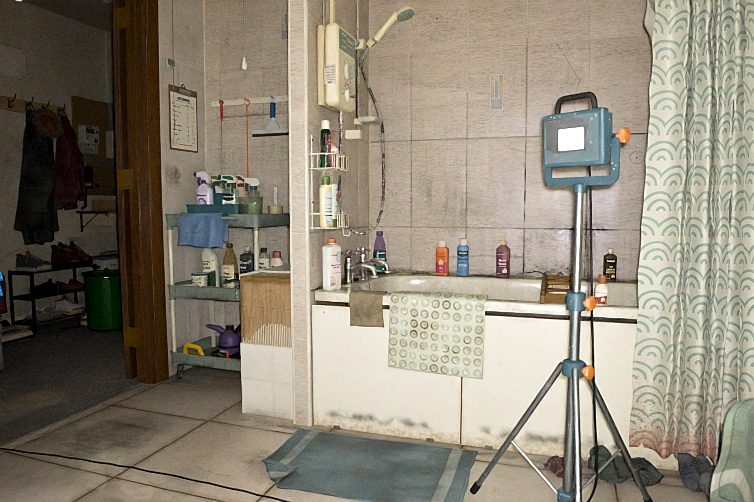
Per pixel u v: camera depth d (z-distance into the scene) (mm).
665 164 1725
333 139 2341
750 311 1627
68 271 4300
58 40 4122
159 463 1867
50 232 3816
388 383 2095
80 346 3424
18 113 3833
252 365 2305
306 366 2187
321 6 2184
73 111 4270
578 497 1262
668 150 1716
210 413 2334
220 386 2688
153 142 2644
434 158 2658
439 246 2642
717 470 1096
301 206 2134
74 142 4115
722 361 1642
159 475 1782
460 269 2611
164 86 2721
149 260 2663
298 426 2203
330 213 2106
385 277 2607
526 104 2502
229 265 2917
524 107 2505
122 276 2716
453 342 1972
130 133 2622
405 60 2661
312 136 2145
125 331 2740
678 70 1665
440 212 2672
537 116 2490
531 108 2496
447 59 2597
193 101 2926
